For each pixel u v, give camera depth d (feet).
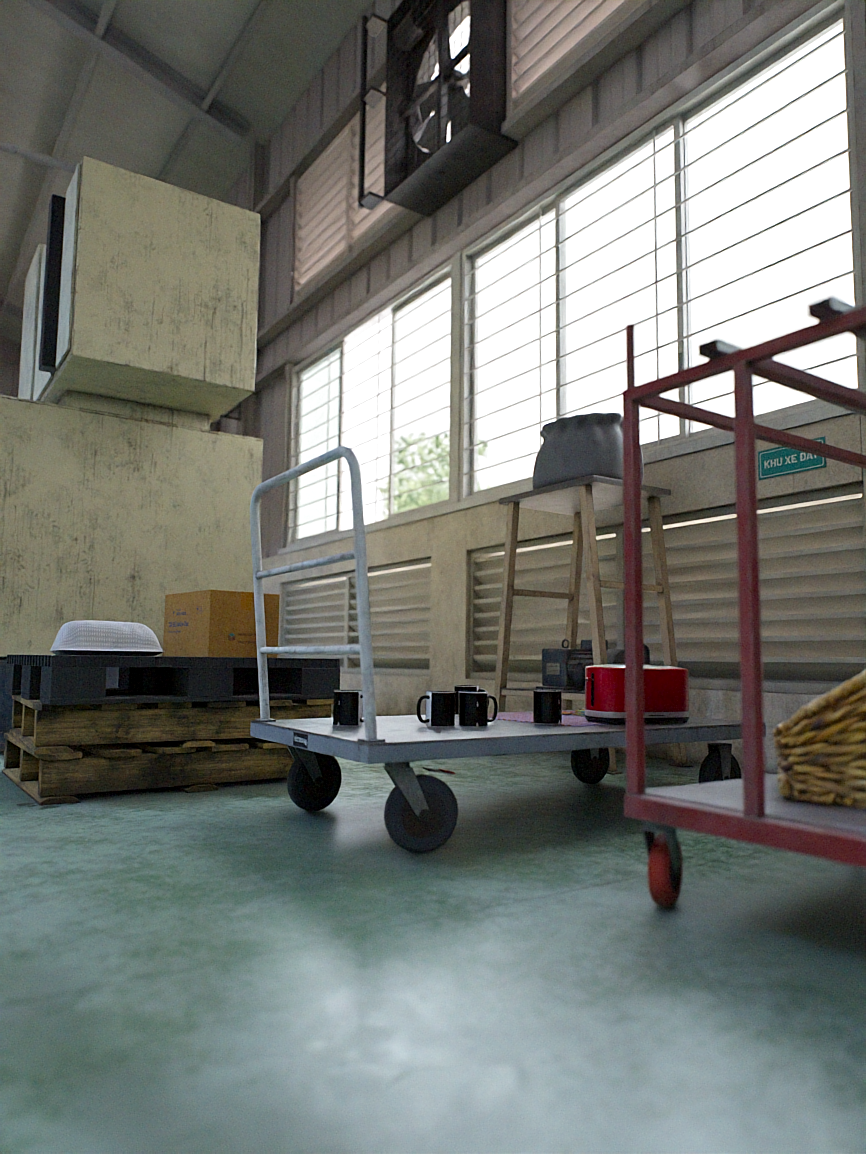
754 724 4.263
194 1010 3.398
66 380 12.325
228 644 9.960
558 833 6.966
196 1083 2.817
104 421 13.025
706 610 12.229
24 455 12.330
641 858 6.116
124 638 8.919
